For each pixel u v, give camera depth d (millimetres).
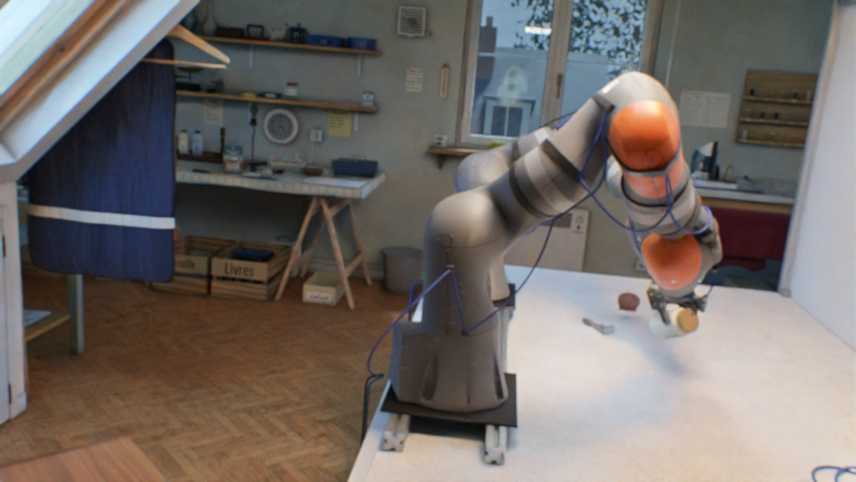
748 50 4838
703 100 4927
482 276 1612
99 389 3413
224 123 5309
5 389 3041
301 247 5439
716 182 4741
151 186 2999
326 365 3863
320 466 2919
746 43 4830
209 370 3696
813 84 4828
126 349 3869
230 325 4310
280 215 5406
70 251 3091
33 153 2867
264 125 5232
